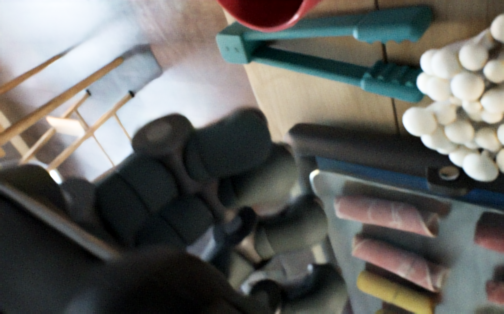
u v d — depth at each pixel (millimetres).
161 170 112
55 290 62
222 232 144
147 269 57
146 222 127
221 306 55
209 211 133
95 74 2139
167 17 1799
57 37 2550
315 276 136
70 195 106
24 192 79
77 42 2434
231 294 62
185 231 129
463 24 292
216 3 1574
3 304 65
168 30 1851
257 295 144
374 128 399
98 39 2268
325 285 133
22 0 2524
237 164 114
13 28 2867
